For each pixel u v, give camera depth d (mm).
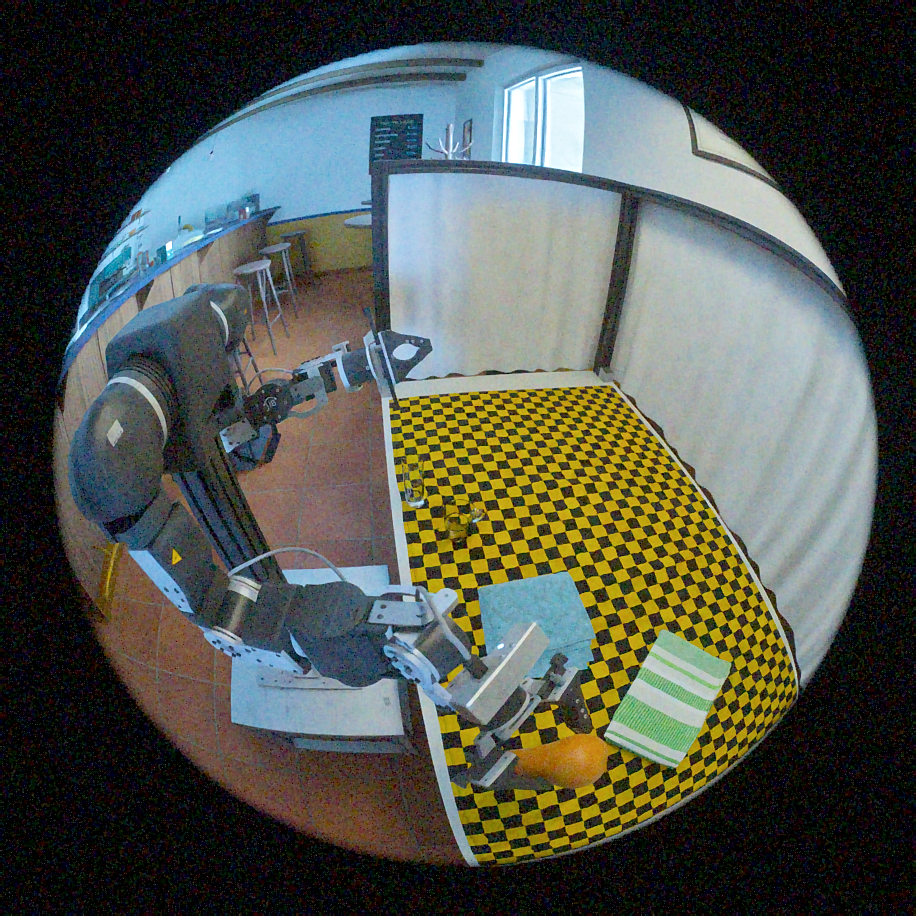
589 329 1218
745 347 694
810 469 534
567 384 1230
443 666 295
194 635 1167
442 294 1054
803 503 561
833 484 460
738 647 553
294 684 709
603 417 1100
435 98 3250
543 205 935
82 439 176
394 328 1092
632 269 1071
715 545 751
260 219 3695
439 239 951
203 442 348
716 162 600
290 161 3466
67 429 901
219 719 920
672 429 995
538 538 773
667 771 386
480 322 1140
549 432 1035
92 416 184
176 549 270
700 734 430
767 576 645
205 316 343
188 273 2190
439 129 3601
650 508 838
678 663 544
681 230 791
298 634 300
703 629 599
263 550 568
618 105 869
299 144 3327
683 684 509
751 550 715
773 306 568
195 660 1083
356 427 2199
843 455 429
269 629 306
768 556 665
